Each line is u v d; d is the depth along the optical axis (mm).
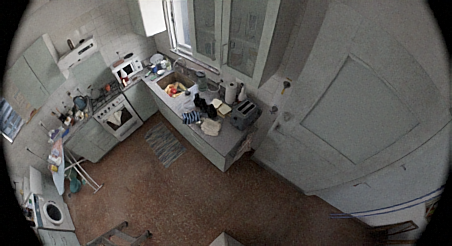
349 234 947
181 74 1673
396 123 335
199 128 1160
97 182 1308
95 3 714
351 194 963
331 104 642
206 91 1467
